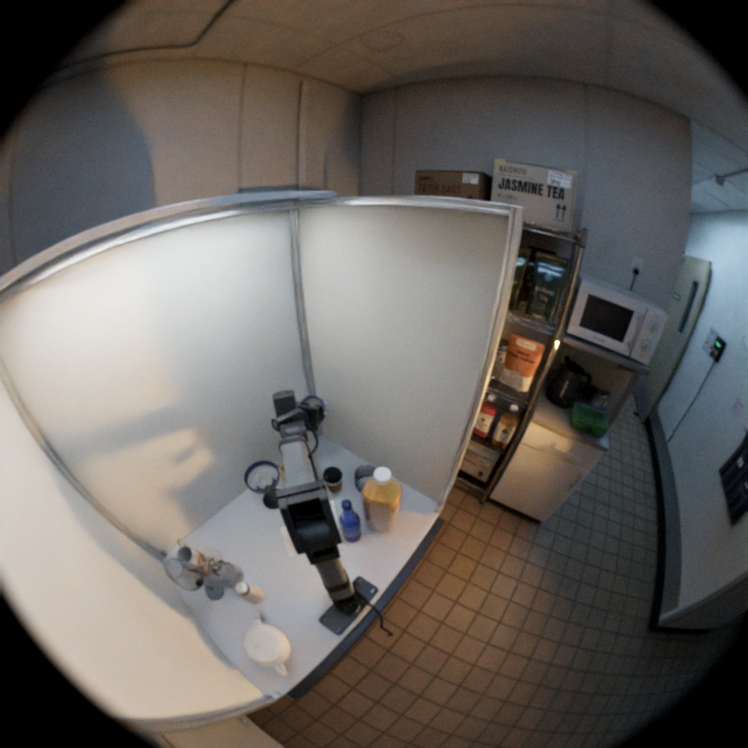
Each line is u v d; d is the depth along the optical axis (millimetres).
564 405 1242
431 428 710
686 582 521
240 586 466
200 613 418
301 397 954
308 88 976
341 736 363
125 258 339
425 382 653
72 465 290
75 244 168
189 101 582
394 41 628
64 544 138
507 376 1293
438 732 389
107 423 380
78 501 270
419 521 788
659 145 527
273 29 423
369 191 1685
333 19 432
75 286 257
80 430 315
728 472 610
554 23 256
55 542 117
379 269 585
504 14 308
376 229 541
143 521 479
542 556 1293
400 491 676
